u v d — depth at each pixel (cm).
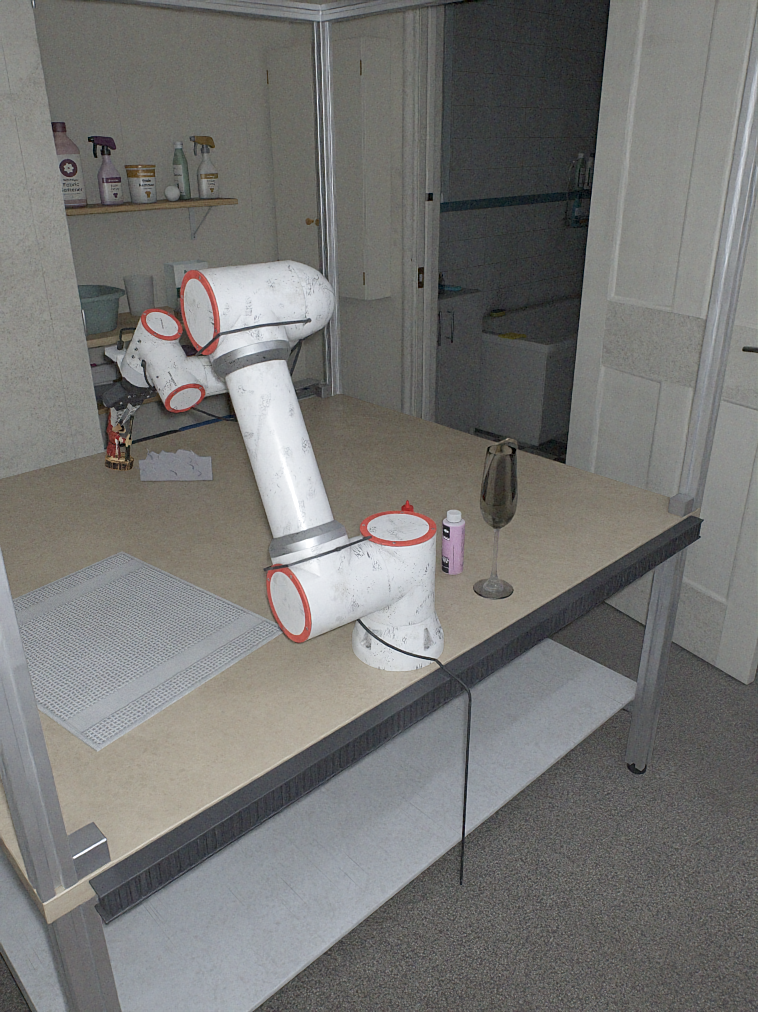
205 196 307.2
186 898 145.2
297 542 109.1
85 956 94.4
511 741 182.3
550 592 143.0
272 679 120.7
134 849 91.9
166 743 108.0
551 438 434.8
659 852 182.3
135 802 98.4
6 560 156.3
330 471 196.8
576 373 265.1
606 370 255.1
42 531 167.9
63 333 221.3
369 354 349.0
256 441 110.5
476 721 188.7
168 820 95.7
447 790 168.7
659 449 242.9
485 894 172.6
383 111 298.0
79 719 112.3
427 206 306.0
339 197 312.8
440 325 381.8
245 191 333.9
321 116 222.4
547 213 480.5
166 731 110.2
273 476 110.2
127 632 132.2
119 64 283.5
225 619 135.5
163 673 121.9
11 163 199.9
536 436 423.6
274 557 112.1
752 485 218.4
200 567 152.9
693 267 218.6
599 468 267.6
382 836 157.7
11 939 138.1
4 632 72.9
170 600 141.4
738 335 211.8
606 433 261.3
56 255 213.8
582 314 256.9
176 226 316.9
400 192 308.8
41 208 207.7
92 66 277.4
